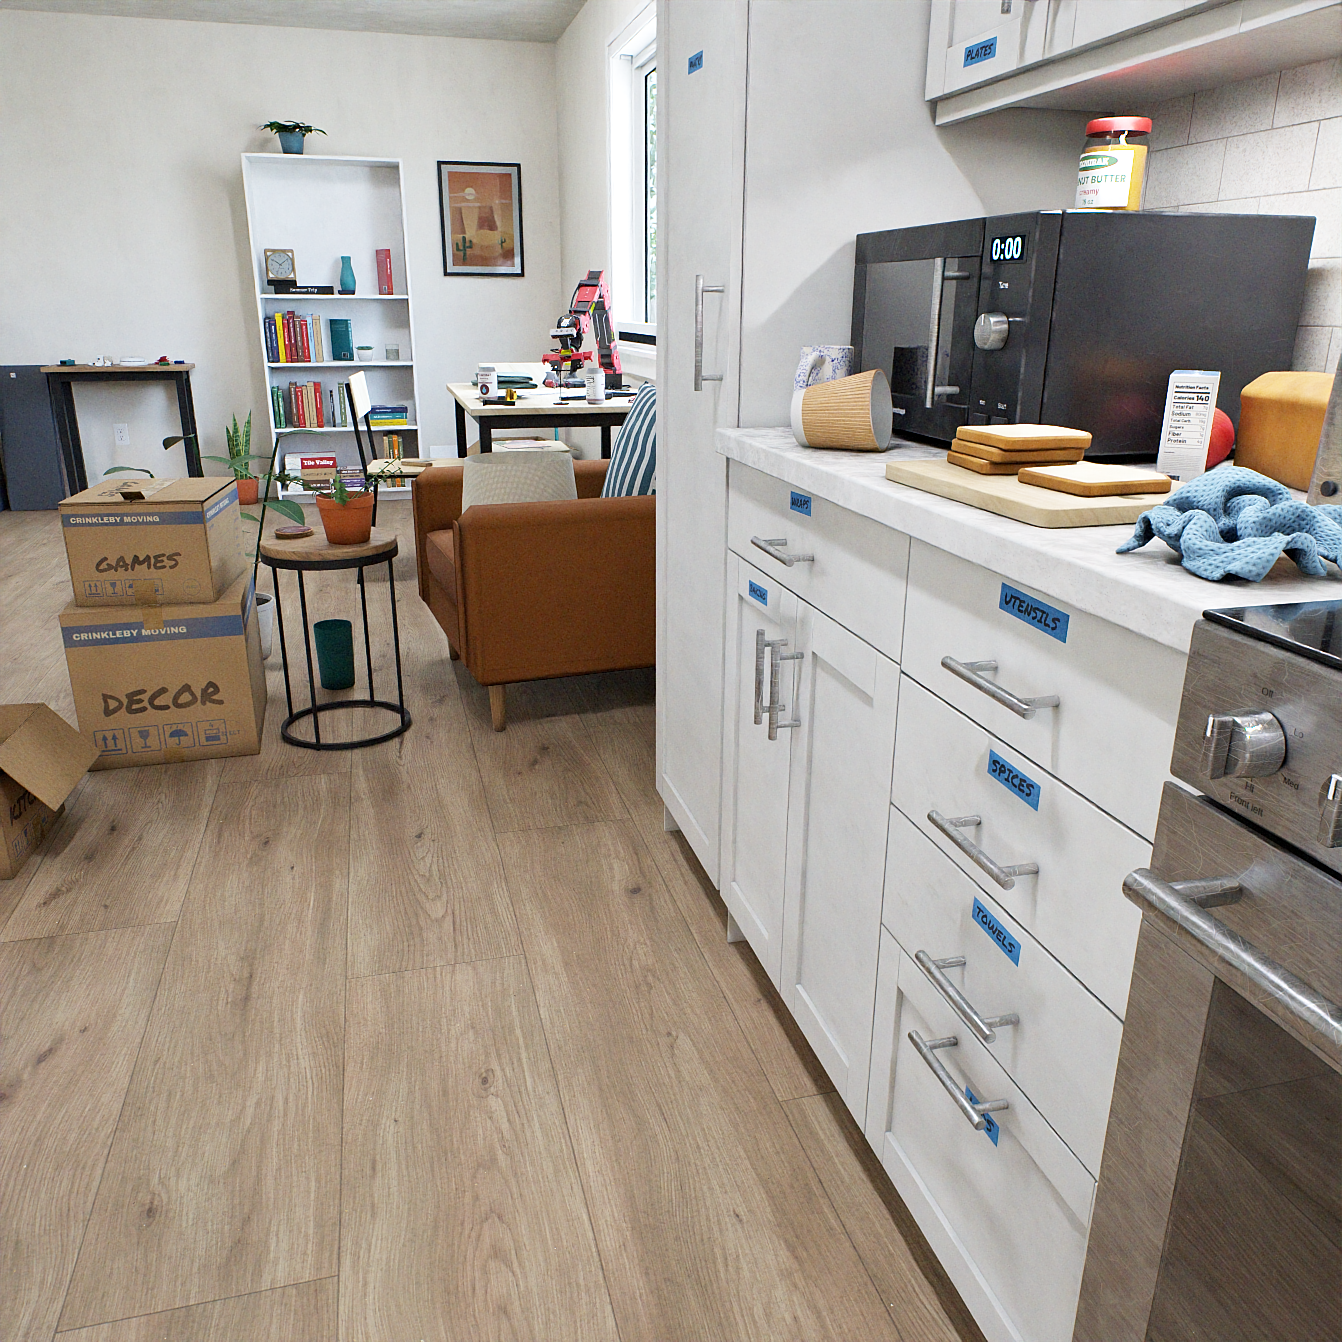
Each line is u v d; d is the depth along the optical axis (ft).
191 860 7.418
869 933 4.294
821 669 4.629
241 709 8.990
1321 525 2.526
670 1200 4.634
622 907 6.870
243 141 19.109
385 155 19.739
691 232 5.939
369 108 19.443
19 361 19.285
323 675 10.625
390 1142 4.945
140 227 19.118
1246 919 2.113
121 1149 4.896
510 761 9.037
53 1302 4.149
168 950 6.393
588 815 8.096
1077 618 2.837
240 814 8.084
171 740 8.904
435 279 20.599
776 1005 5.921
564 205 20.236
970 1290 3.709
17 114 18.166
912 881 3.890
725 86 5.143
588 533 9.119
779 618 5.004
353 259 20.061
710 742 6.271
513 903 6.909
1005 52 4.550
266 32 18.696
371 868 7.326
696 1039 5.645
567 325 12.749
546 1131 5.015
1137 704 2.635
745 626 5.572
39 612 13.250
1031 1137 3.255
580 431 20.468
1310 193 4.397
